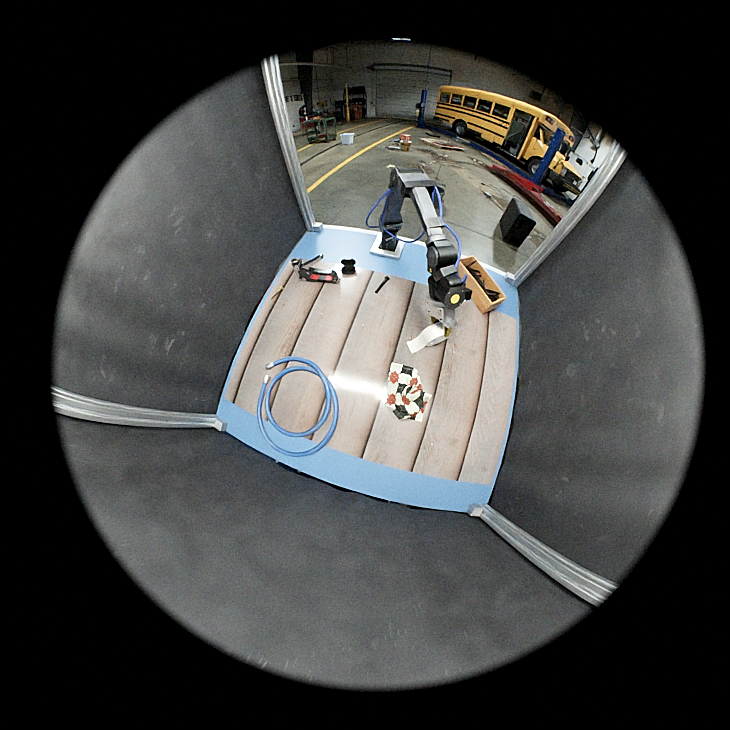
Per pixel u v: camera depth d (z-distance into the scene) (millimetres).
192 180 174
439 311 495
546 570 134
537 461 403
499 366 647
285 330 670
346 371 635
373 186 2066
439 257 372
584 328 333
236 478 345
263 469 467
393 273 738
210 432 513
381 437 585
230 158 225
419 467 561
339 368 638
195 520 149
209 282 427
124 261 116
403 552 280
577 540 136
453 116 2813
